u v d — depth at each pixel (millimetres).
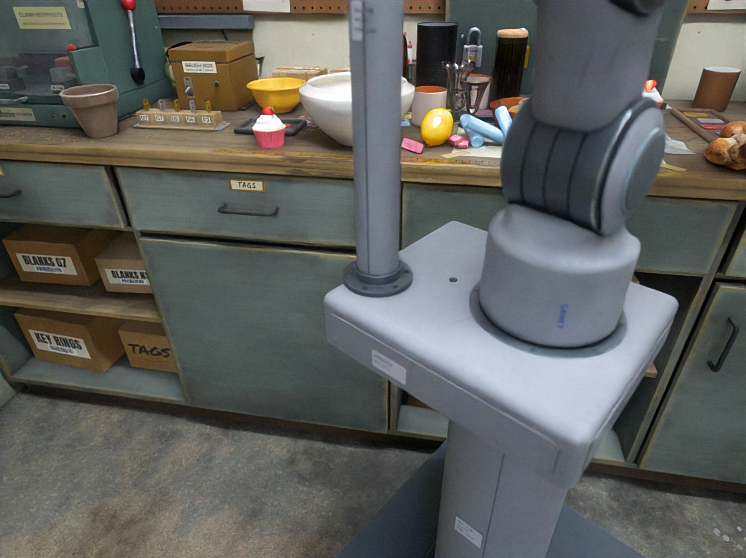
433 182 954
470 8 1256
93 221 1170
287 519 1300
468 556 701
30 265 1491
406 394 1524
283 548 1235
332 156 975
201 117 1140
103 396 1644
